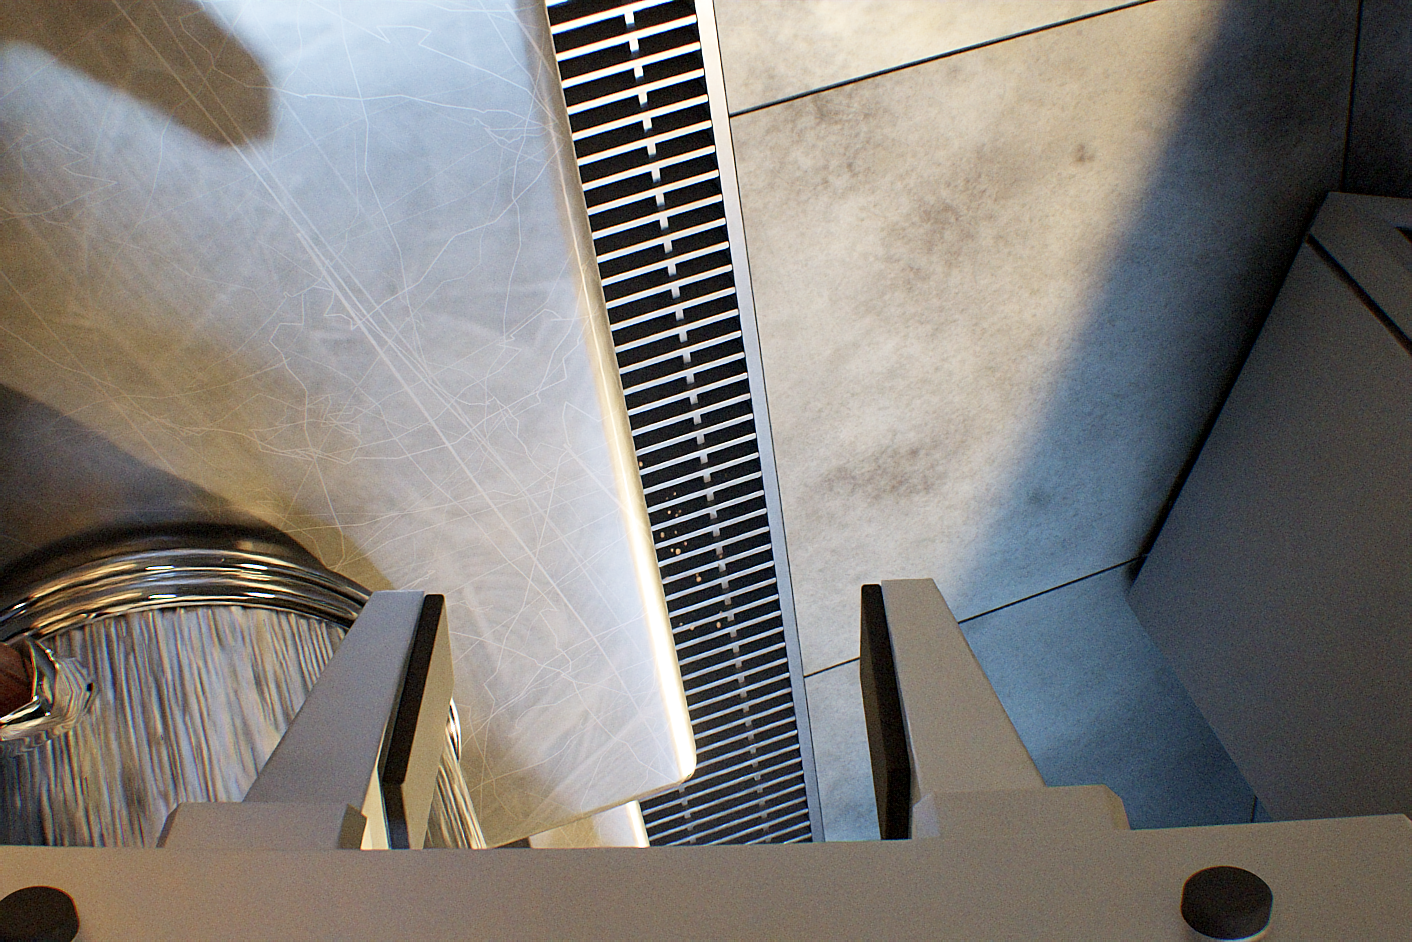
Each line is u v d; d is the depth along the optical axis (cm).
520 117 24.2
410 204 24.5
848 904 12.6
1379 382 146.5
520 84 23.8
